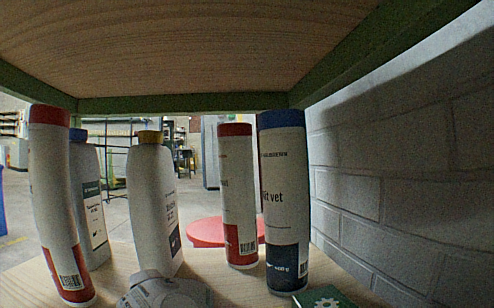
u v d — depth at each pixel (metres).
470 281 0.053
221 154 0.310
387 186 0.214
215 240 0.558
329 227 0.352
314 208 0.429
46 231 0.112
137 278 0.149
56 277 0.097
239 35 0.196
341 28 0.184
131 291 0.131
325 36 0.200
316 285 0.198
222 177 0.304
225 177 0.299
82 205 0.214
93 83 0.275
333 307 0.114
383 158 0.228
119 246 0.297
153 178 0.246
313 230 0.423
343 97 0.327
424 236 0.136
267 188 0.224
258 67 0.278
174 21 0.162
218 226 0.640
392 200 0.201
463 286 0.057
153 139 0.282
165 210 0.252
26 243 0.601
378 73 0.237
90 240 0.205
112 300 0.136
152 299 0.122
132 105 0.356
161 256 0.222
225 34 0.192
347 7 0.150
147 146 0.260
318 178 0.419
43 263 0.139
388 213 0.203
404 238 0.165
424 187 0.154
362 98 0.275
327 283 0.197
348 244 0.279
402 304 0.122
